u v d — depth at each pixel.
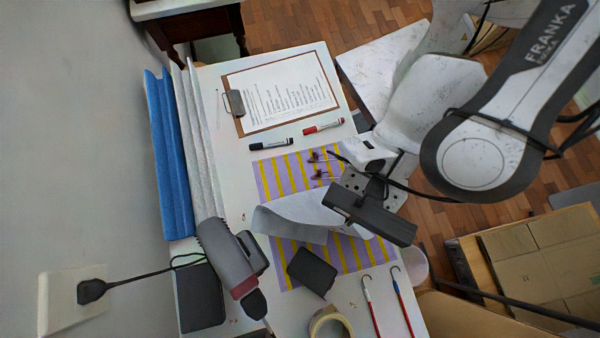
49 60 0.447
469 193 0.246
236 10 0.873
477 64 0.296
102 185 0.502
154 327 0.554
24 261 0.324
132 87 0.725
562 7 0.193
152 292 0.579
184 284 0.589
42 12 0.458
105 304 0.425
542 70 0.203
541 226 1.047
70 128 0.456
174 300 0.666
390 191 0.402
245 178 0.705
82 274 0.395
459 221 1.408
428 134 0.269
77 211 0.426
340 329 0.606
